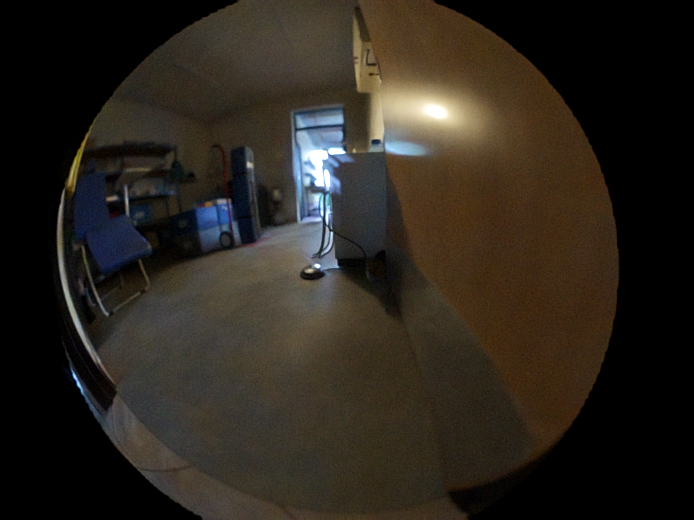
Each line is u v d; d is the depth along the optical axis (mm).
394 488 111
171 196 2244
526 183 77
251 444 185
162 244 1993
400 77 272
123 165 977
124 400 131
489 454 60
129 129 808
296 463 164
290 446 193
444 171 216
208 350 392
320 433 219
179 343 396
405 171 410
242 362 368
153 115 1162
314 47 1193
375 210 827
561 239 52
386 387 301
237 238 2128
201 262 1237
